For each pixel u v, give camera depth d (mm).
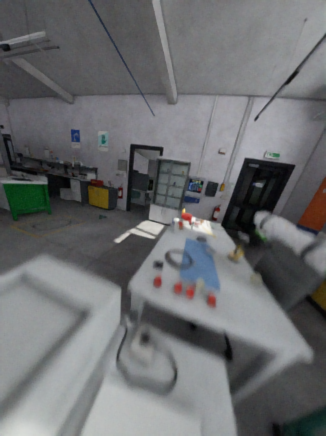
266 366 436
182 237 1085
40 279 360
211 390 337
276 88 2080
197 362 393
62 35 1805
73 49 2012
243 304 502
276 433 543
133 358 376
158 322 983
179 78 2278
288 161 2510
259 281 637
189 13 1352
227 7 1248
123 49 1898
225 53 1704
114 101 3118
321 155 2159
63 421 239
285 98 2224
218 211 3103
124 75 2419
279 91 1429
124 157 3530
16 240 1615
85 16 1528
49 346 246
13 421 149
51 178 3817
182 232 1205
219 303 489
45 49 1691
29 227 1998
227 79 2109
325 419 415
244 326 412
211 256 844
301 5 1127
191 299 486
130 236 2384
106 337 358
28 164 4730
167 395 315
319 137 2254
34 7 1494
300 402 667
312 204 1707
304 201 2302
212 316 430
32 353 230
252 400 653
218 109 2576
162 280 559
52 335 265
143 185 4329
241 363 808
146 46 1799
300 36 1353
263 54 1617
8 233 1728
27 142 4435
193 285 561
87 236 2083
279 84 1995
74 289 352
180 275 608
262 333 398
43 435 191
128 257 1744
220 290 558
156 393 316
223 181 2998
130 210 4275
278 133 2416
